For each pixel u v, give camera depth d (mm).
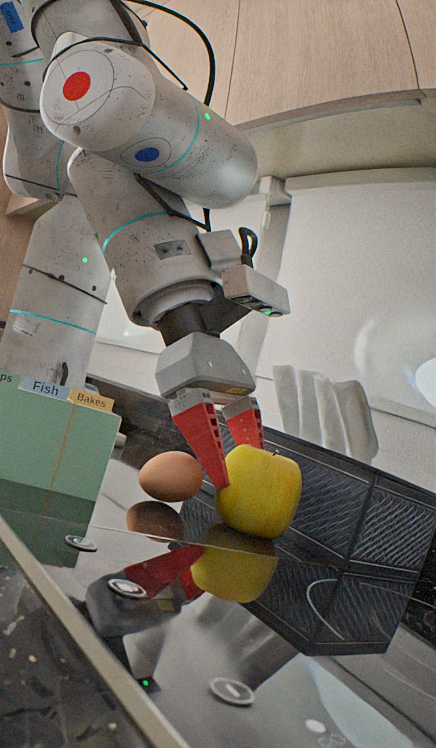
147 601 249
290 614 276
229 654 211
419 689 204
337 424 521
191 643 215
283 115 587
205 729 154
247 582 315
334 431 526
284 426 605
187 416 476
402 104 406
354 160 639
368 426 487
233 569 335
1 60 650
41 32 432
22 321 812
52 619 220
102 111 376
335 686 198
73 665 189
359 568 438
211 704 170
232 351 525
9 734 143
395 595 375
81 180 551
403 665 232
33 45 621
